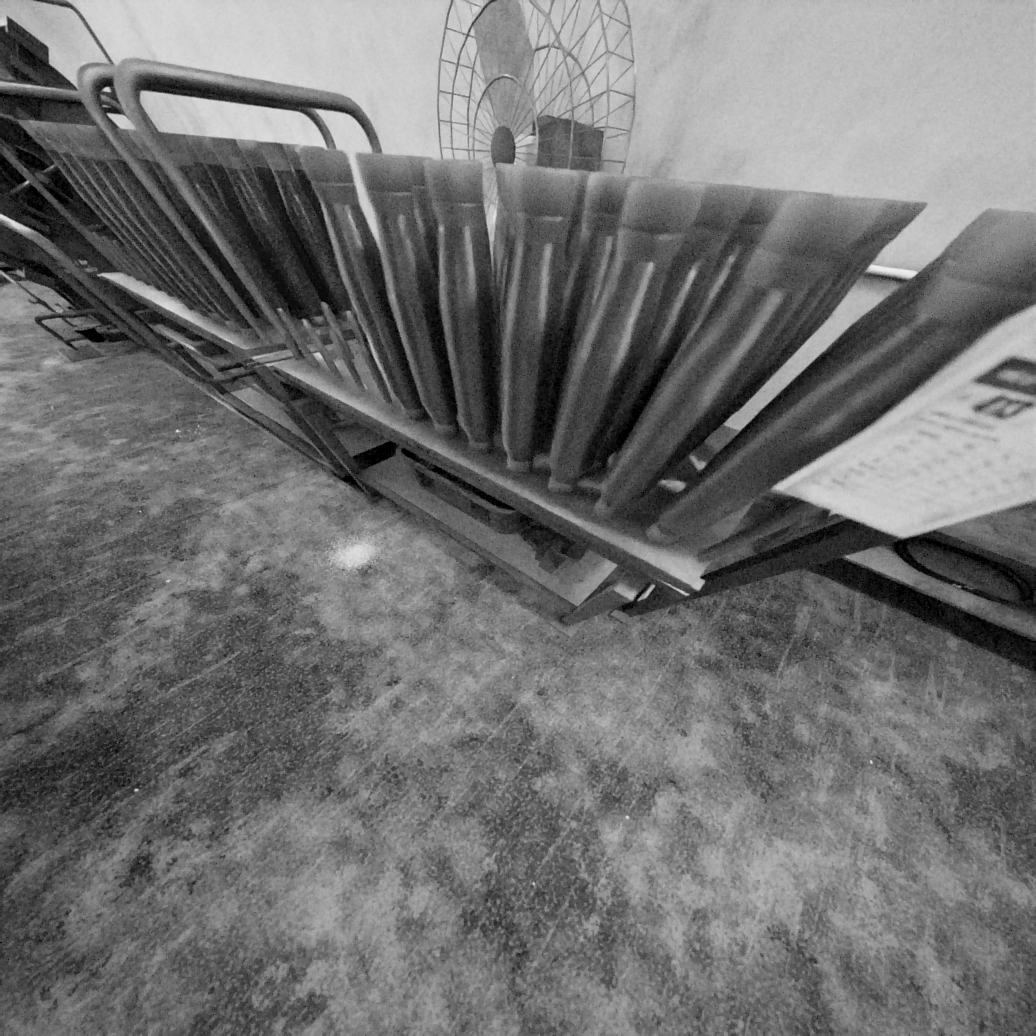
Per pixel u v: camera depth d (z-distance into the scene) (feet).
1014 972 1.890
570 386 0.998
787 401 0.720
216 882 1.936
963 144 1.926
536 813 2.228
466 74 2.989
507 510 2.556
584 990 1.759
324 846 2.062
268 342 2.569
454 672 2.805
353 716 2.543
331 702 2.598
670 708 2.717
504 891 1.981
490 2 2.036
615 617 3.224
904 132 2.001
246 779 2.255
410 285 1.100
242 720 2.482
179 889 1.910
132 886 1.907
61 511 3.710
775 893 2.043
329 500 4.077
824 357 1.021
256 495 4.059
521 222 0.730
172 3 4.113
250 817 2.130
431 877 2.001
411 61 3.152
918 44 1.788
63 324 7.139
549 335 0.958
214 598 3.123
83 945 1.759
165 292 3.274
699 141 2.497
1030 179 1.891
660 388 0.849
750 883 2.066
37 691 2.528
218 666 2.725
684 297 0.888
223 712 2.509
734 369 0.711
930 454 0.578
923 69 1.830
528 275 0.817
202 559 3.401
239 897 1.903
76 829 2.047
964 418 0.517
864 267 1.167
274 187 2.281
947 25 1.712
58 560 3.294
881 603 3.543
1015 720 2.818
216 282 2.224
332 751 2.388
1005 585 3.131
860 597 3.579
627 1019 1.707
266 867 1.988
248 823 2.111
